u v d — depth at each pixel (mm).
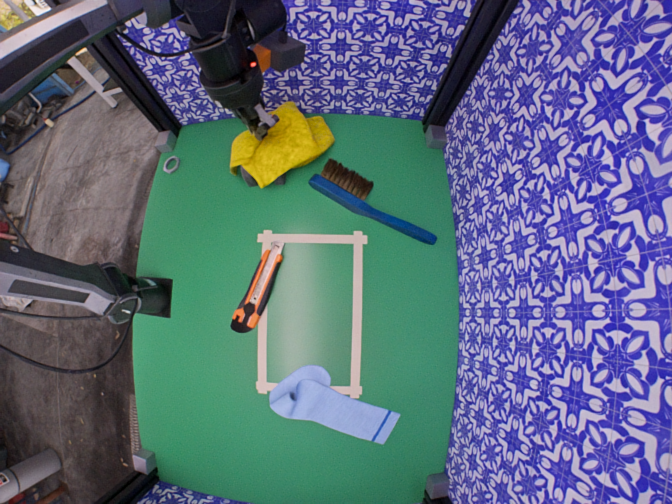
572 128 164
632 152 107
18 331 1184
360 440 382
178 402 388
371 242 457
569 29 131
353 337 423
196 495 331
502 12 200
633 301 111
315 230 460
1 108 72
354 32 306
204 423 381
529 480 169
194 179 480
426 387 404
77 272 221
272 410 393
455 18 253
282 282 441
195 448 368
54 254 1380
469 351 377
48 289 171
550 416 174
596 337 142
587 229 161
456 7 234
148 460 332
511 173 279
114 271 308
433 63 350
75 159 1570
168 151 493
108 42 228
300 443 380
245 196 472
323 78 412
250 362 411
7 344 1150
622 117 109
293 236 457
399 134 506
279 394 397
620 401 105
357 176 456
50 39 73
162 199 471
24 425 1010
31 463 798
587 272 161
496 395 278
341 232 460
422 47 320
